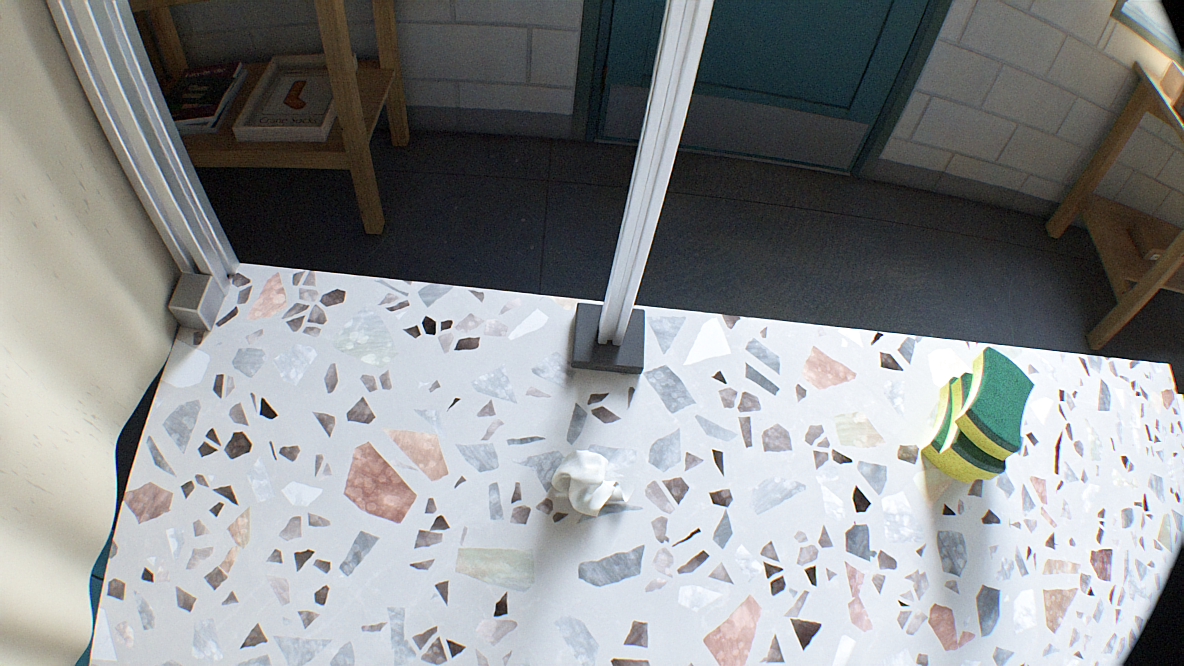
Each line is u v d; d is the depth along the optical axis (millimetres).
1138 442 480
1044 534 436
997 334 1578
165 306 526
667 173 370
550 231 1726
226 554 437
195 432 493
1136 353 1538
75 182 373
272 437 495
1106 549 413
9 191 307
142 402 1400
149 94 392
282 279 583
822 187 1869
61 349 393
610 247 1702
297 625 411
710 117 1792
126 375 480
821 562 445
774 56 1591
